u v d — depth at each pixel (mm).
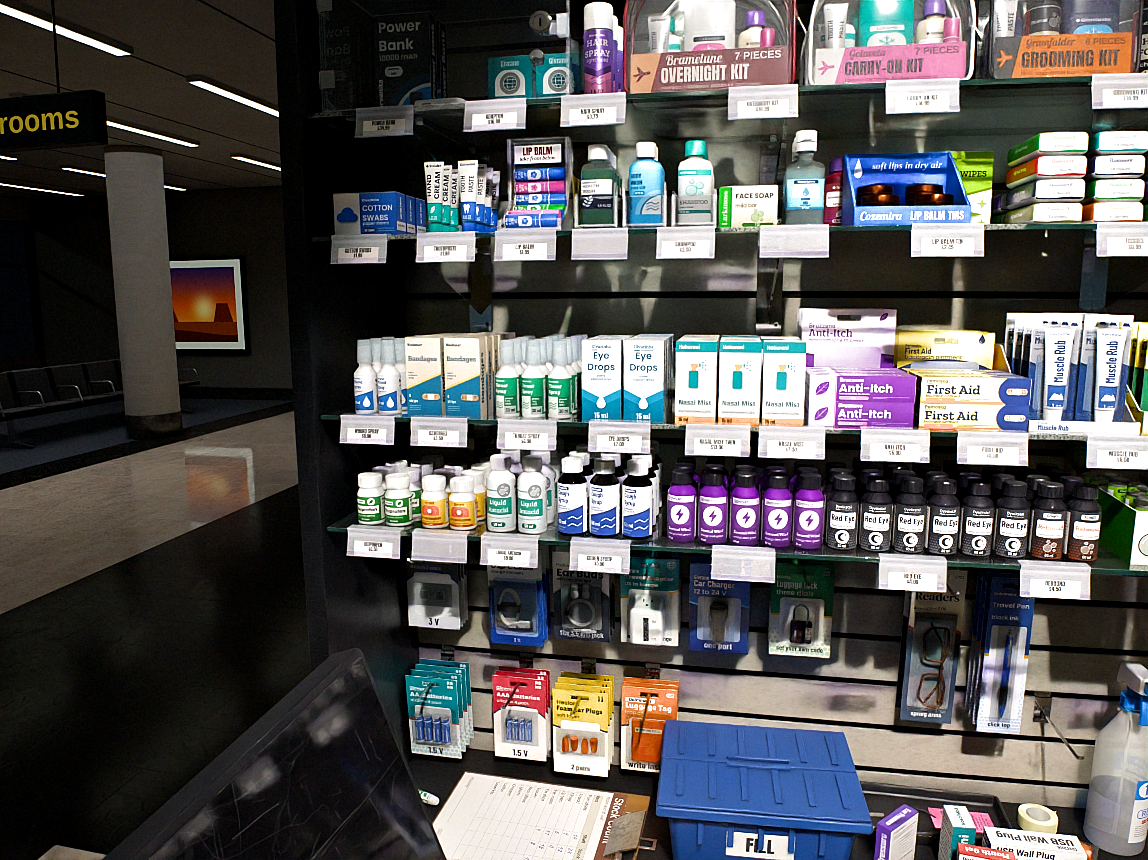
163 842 347
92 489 7095
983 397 888
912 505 923
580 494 1008
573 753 1288
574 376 1027
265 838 403
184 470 7884
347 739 493
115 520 6097
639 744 1286
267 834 405
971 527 916
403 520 1062
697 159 915
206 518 6158
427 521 1051
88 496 6843
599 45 913
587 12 913
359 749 501
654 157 932
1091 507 886
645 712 1213
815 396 925
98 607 4362
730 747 1175
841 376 916
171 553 5306
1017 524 902
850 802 1039
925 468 996
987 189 953
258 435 9882
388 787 517
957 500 921
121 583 4737
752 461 1043
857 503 943
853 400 918
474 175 975
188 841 358
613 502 1001
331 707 489
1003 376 902
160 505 6545
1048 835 1051
